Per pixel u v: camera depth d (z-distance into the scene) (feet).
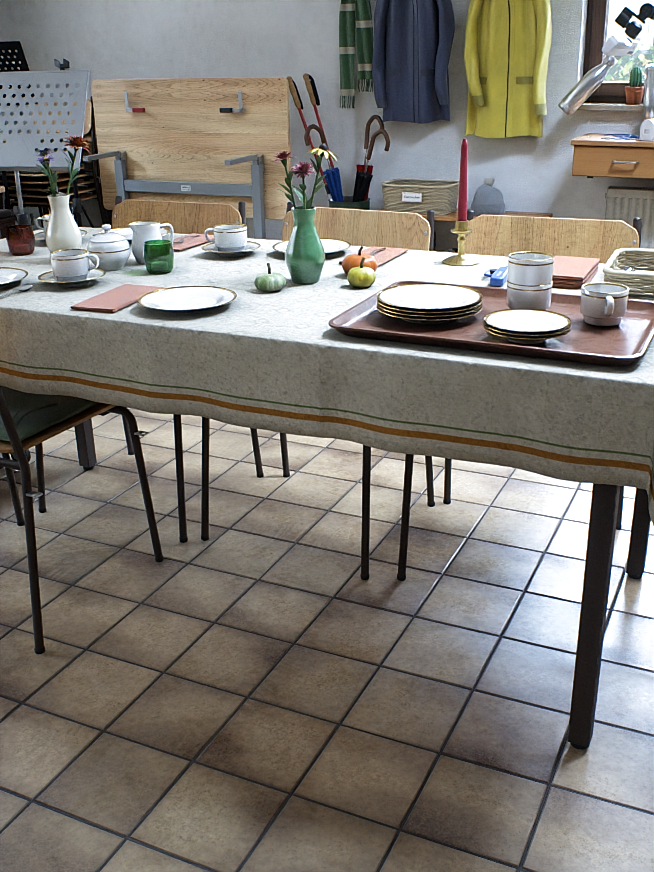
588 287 5.532
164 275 6.955
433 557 7.909
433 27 14.511
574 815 5.222
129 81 16.439
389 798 5.374
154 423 10.879
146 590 7.512
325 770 5.595
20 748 5.816
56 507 8.912
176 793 5.442
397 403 5.154
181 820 5.248
